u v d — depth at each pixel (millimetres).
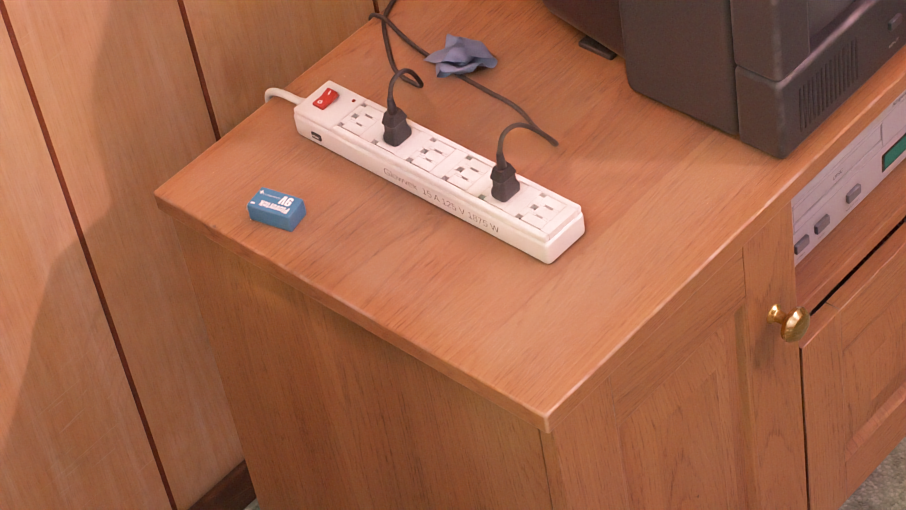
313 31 2331
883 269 2209
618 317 1901
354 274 1980
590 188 2015
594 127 2071
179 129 2240
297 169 2087
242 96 2290
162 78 2194
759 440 2155
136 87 2173
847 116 2034
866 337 2256
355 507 2236
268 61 2298
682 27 1977
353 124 2068
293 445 2250
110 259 2241
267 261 2013
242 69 2274
